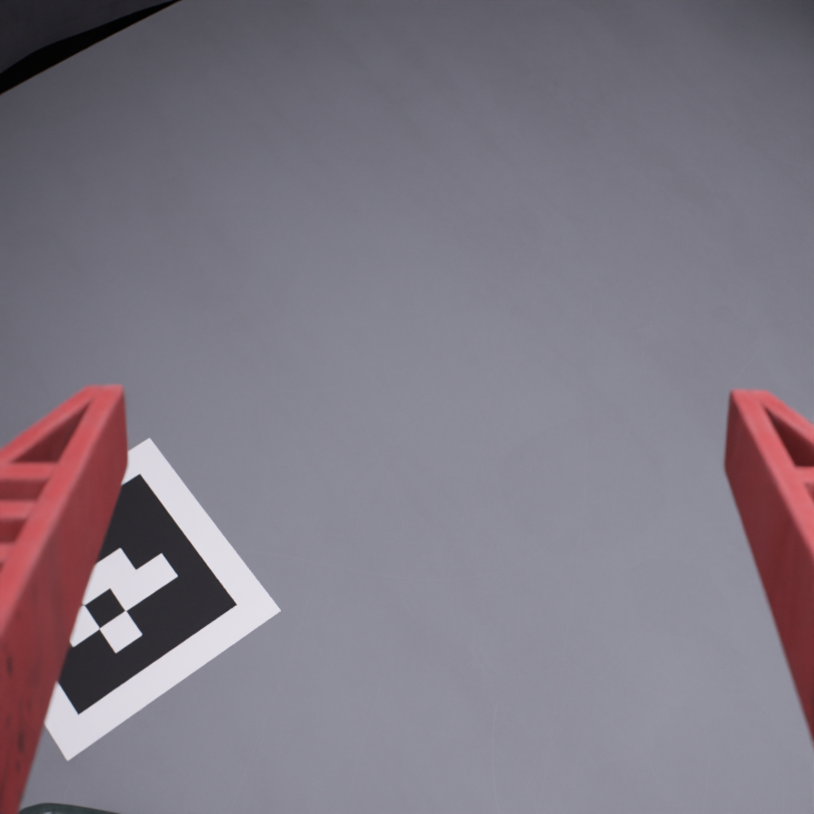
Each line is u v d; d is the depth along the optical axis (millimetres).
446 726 501
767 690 521
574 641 526
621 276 639
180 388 579
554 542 551
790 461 148
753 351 620
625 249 650
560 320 620
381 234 641
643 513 563
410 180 665
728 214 672
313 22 733
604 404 594
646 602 539
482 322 615
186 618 515
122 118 676
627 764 499
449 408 585
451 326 612
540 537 552
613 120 705
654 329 622
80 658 501
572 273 638
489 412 586
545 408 590
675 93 723
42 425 150
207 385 581
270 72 705
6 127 667
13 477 138
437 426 579
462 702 507
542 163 680
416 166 671
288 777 483
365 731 496
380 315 612
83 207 637
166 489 548
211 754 485
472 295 624
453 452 572
